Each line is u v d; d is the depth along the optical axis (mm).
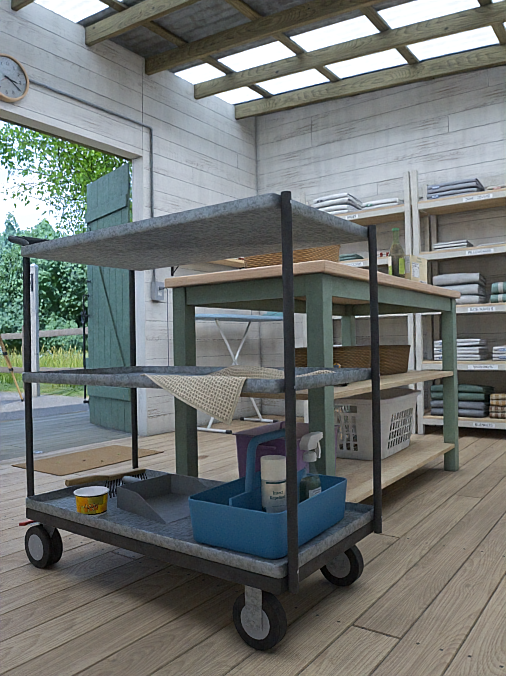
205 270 4617
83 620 1307
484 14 3197
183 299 2001
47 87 3394
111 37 3848
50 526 1618
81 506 1516
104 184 4437
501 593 1397
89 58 3684
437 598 1386
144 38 3860
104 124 3784
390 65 4141
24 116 3285
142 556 1719
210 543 1277
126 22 3414
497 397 3637
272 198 1106
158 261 1793
